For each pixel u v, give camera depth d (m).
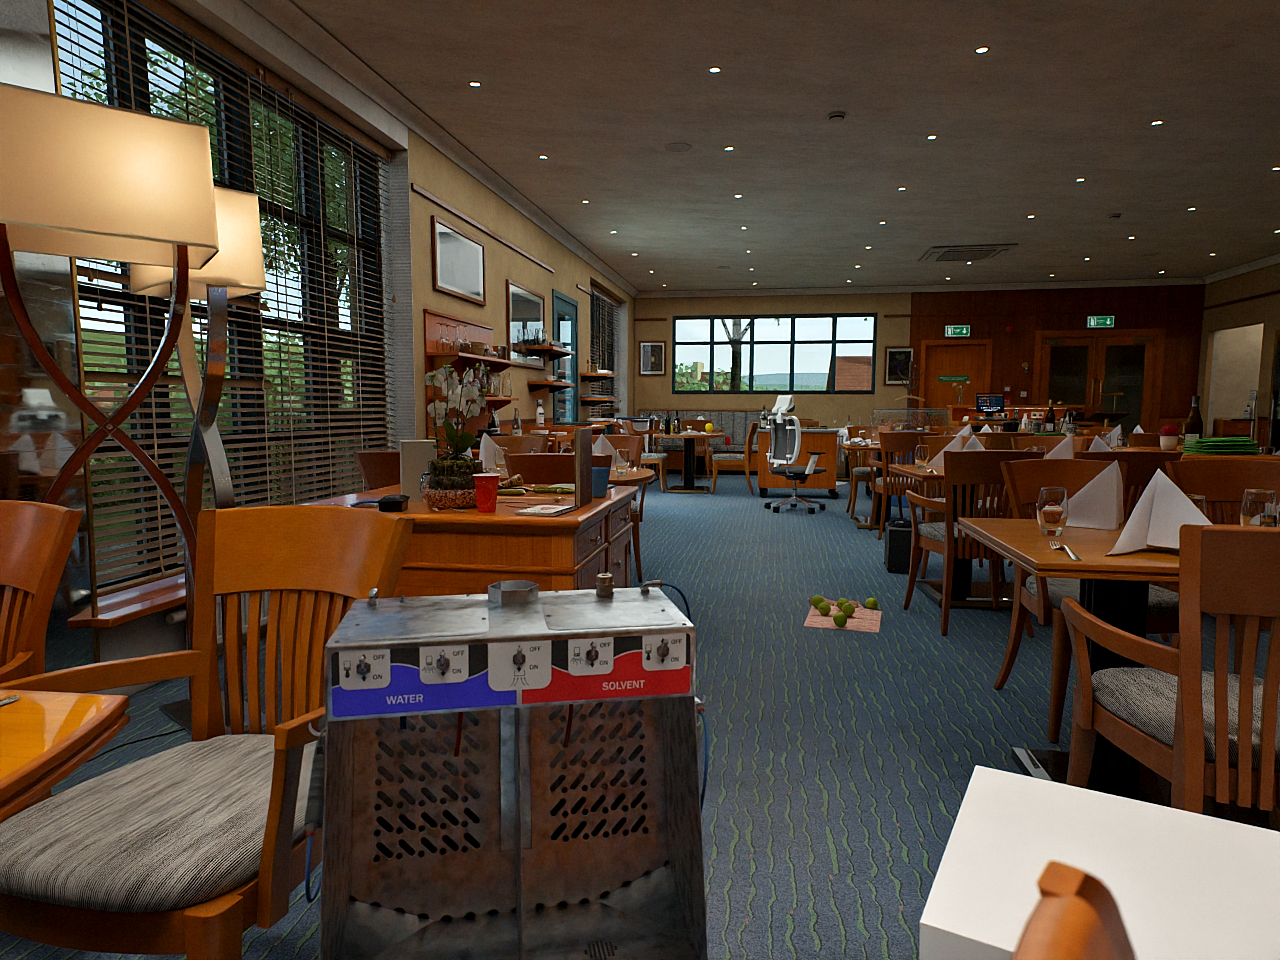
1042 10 4.019
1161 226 8.812
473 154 6.225
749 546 6.480
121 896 1.111
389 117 5.117
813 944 1.719
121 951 1.130
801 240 9.404
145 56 3.499
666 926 1.123
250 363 4.217
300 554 1.630
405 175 5.385
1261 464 3.214
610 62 4.574
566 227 8.758
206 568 1.609
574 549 2.299
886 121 5.510
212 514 1.637
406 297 5.459
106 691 3.058
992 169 6.637
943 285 12.805
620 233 9.044
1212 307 12.058
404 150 5.371
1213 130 5.793
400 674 0.983
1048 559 1.967
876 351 13.133
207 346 2.715
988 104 5.225
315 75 4.320
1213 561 1.495
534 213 7.960
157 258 2.233
